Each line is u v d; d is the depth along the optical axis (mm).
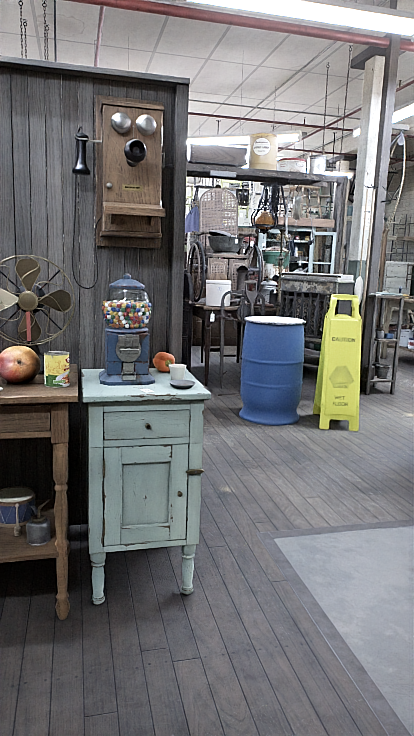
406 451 3480
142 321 1808
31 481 2120
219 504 2617
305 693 1481
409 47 4600
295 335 3859
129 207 1776
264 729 1362
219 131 9406
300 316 4747
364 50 4935
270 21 4288
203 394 1735
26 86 1854
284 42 5535
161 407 1730
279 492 2781
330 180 5832
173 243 2038
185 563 1876
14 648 1609
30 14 5112
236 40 5530
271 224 6004
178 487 1797
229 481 2897
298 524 2445
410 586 2000
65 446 1634
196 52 5888
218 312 4996
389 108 4626
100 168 1944
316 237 10448
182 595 1895
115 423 1704
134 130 1837
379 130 4714
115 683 1491
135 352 1764
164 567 2063
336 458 3305
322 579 2023
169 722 1372
